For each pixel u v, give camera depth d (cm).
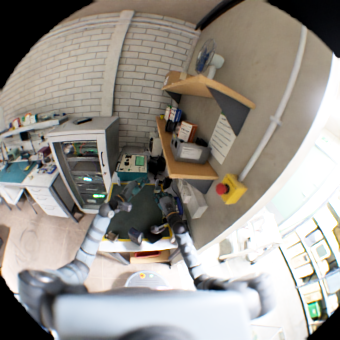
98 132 66.1
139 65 68.7
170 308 6.6
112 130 85.7
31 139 63.3
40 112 52.4
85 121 72.0
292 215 171.1
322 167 110.7
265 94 22.1
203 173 44.2
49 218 93.2
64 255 74.5
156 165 94.6
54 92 49.1
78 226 109.5
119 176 79.6
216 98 25.0
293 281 96.8
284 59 10.9
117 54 51.0
